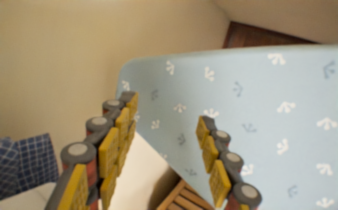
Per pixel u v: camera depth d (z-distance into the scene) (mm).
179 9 514
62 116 322
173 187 1271
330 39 667
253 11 674
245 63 235
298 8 490
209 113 270
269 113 232
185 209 833
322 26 559
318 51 195
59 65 283
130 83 328
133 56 426
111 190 105
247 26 933
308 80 205
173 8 488
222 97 257
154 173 839
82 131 377
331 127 201
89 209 85
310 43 815
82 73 326
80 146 82
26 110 262
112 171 108
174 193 881
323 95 200
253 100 239
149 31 441
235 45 1038
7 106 235
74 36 286
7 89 228
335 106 196
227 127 261
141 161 673
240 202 85
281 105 224
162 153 322
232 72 245
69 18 267
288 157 230
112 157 95
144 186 793
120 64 400
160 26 470
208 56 257
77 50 300
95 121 102
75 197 63
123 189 633
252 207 82
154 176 854
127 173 615
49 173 256
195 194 941
